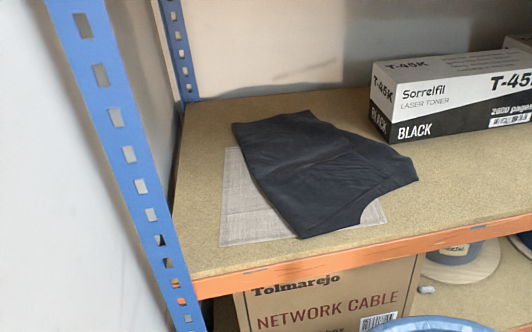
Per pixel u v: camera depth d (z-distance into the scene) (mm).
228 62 798
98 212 334
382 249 503
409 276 646
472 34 916
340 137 666
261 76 835
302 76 861
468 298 836
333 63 863
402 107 636
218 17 741
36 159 247
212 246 472
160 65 705
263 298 588
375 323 713
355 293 639
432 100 647
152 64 637
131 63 507
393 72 646
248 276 462
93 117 297
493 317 799
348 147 636
